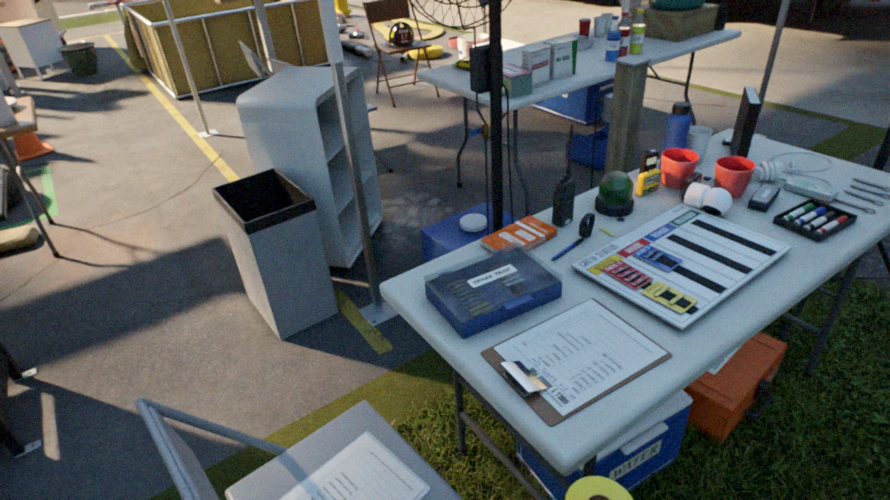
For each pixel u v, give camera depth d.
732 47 5.581
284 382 2.123
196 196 3.546
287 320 2.304
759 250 1.347
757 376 1.772
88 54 6.336
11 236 3.117
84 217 3.406
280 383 2.120
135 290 2.709
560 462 0.930
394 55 6.260
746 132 1.699
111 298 2.666
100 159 4.200
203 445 1.900
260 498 1.213
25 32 6.100
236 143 4.287
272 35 5.617
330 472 1.249
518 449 1.734
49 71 6.763
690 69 3.374
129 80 6.133
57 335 2.457
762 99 3.563
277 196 2.474
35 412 2.081
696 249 1.368
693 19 3.100
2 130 2.610
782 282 1.274
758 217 1.515
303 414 1.984
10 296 2.740
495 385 1.072
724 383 1.758
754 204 1.539
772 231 1.453
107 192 3.691
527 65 2.548
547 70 2.624
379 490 1.203
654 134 3.879
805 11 6.680
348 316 2.429
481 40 5.072
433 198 3.302
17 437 1.903
